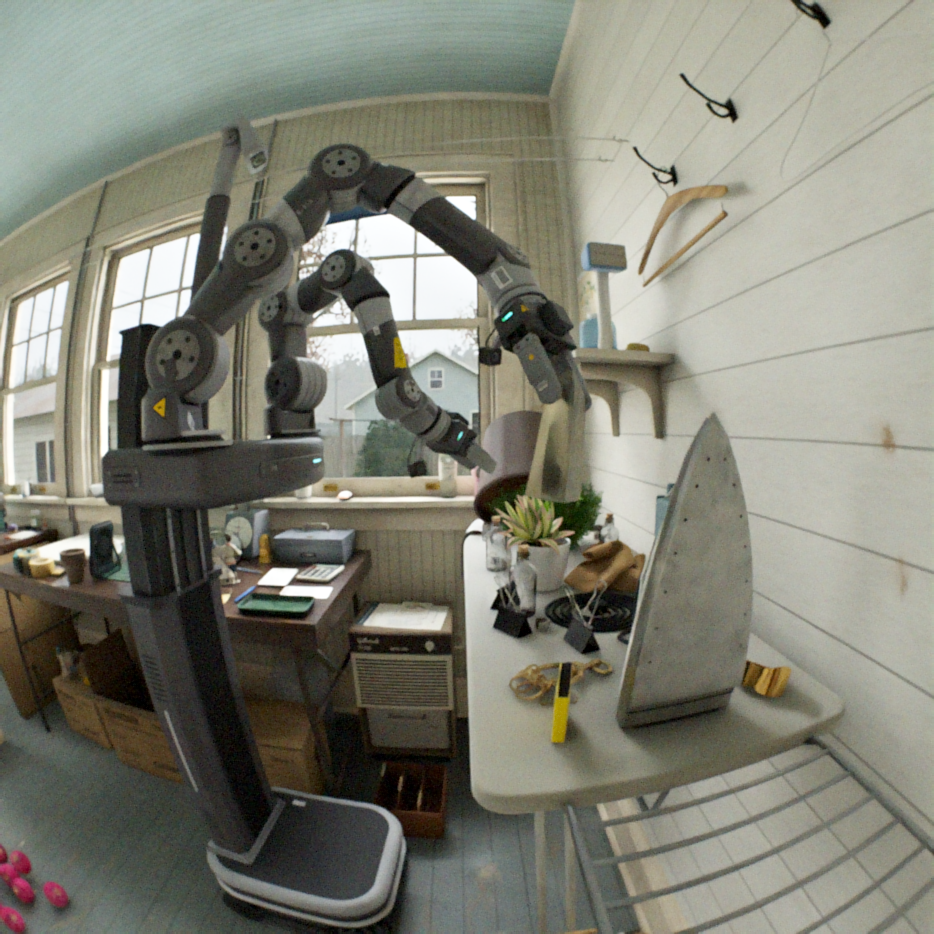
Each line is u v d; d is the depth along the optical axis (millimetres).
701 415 819
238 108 1448
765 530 606
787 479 549
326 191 514
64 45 488
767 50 327
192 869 754
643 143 871
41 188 1312
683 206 761
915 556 292
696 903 530
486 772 322
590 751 341
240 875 627
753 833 462
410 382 799
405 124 1650
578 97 1290
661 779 291
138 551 629
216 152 1624
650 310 1026
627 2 658
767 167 459
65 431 1710
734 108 476
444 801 1193
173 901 600
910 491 306
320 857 751
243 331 1722
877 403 354
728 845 516
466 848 1056
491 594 774
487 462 919
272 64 1195
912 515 301
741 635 348
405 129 1653
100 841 688
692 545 339
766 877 379
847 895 207
